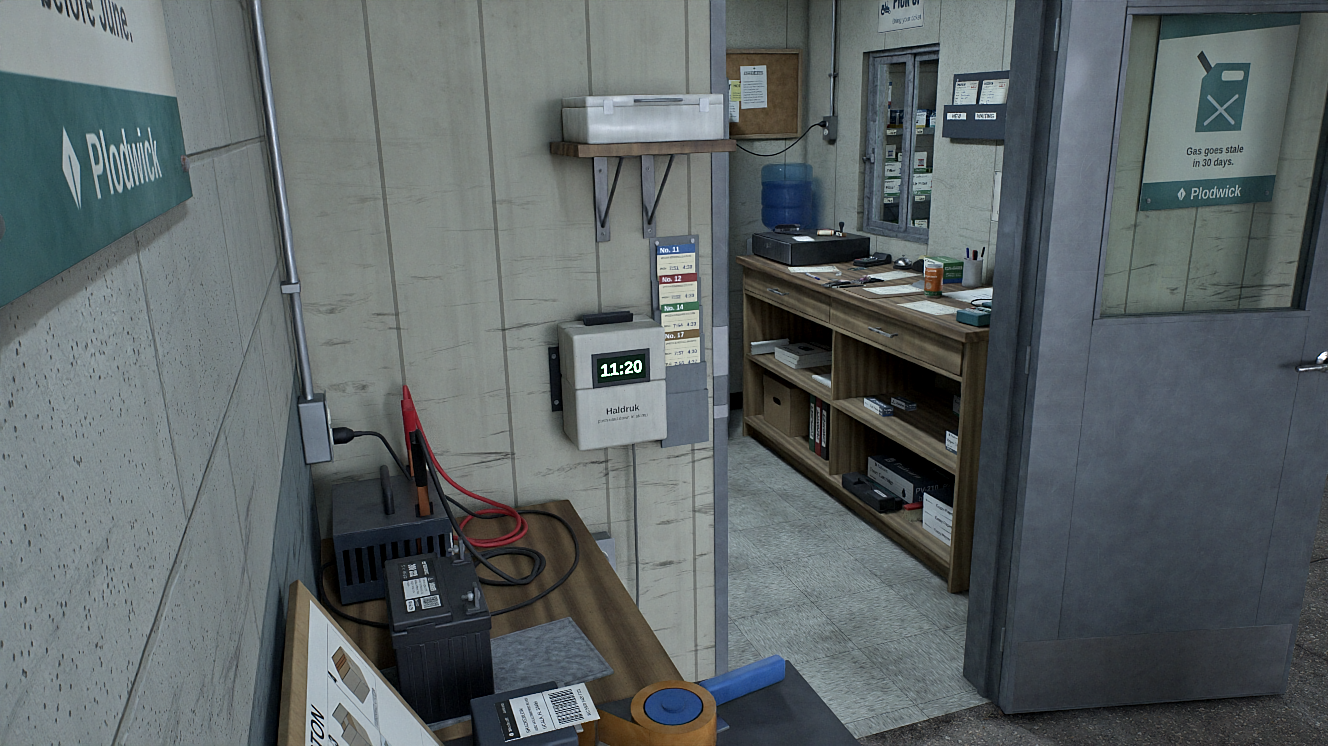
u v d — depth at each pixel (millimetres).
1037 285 2246
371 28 1620
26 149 314
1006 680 2522
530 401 1897
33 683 279
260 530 876
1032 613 2460
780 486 4138
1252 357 2305
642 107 1607
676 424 1973
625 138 1611
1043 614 2463
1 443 277
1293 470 2404
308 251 1679
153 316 513
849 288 3644
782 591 3239
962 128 3657
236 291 915
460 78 1692
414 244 1739
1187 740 2440
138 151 498
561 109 1768
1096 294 2222
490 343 1837
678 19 1800
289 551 1139
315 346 1725
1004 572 2498
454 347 1815
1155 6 2048
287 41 1582
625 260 1889
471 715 1126
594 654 1380
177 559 499
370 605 1542
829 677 2744
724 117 1879
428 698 1219
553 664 1357
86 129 396
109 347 412
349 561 1678
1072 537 2405
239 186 1067
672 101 1597
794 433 4434
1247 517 2432
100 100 427
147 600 425
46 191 331
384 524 1533
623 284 1901
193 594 530
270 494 1002
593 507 2008
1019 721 2531
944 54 3772
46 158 335
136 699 388
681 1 1793
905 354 3295
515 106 1737
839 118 4599
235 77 1182
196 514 568
